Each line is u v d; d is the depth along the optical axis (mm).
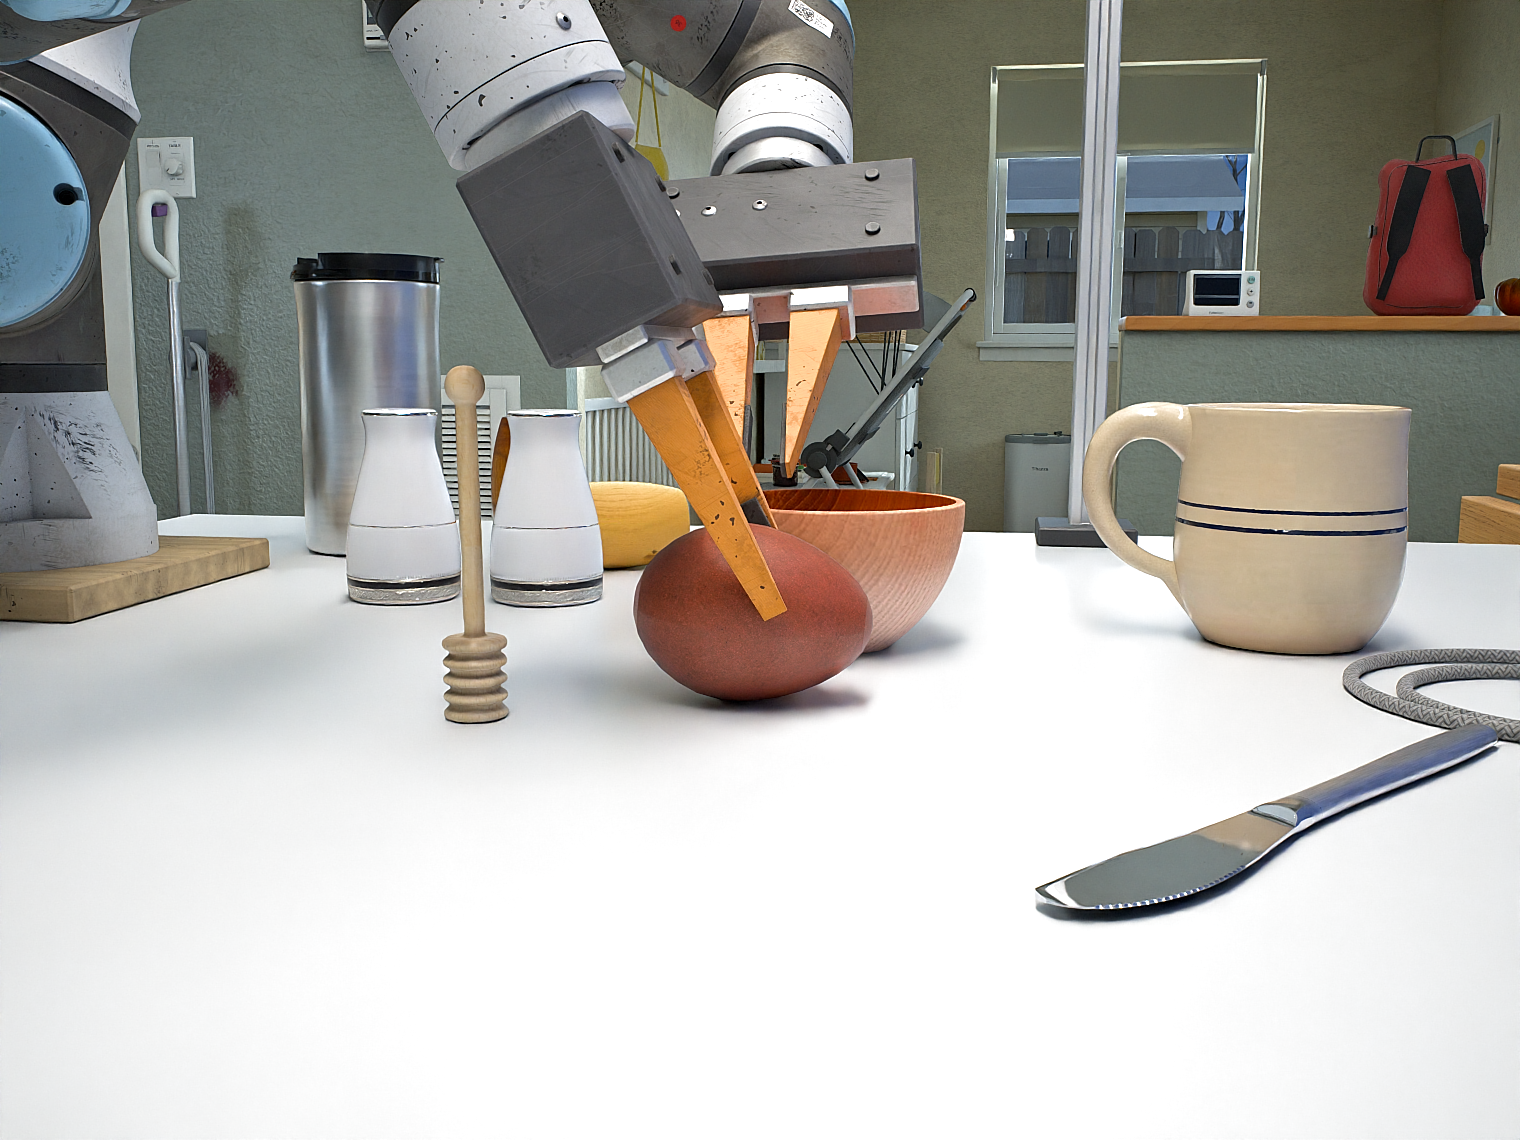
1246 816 349
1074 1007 256
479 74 432
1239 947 283
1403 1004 258
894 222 573
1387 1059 238
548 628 613
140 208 2586
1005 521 6094
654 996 260
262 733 440
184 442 2732
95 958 275
